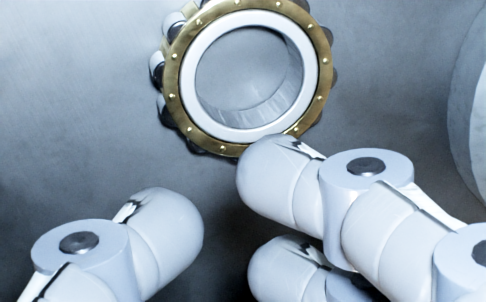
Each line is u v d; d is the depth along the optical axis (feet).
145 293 0.438
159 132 0.821
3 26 0.724
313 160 0.416
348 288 0.423
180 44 0.724
